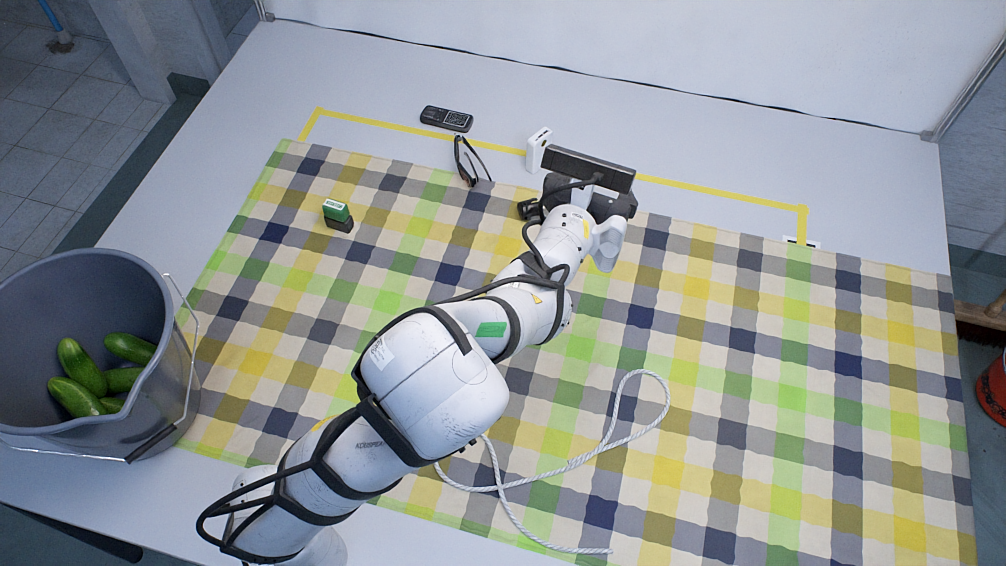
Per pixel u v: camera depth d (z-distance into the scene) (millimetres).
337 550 1022
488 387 525
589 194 931
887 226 1444
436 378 512
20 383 1088
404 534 1110
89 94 2713
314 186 1509
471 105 1646
